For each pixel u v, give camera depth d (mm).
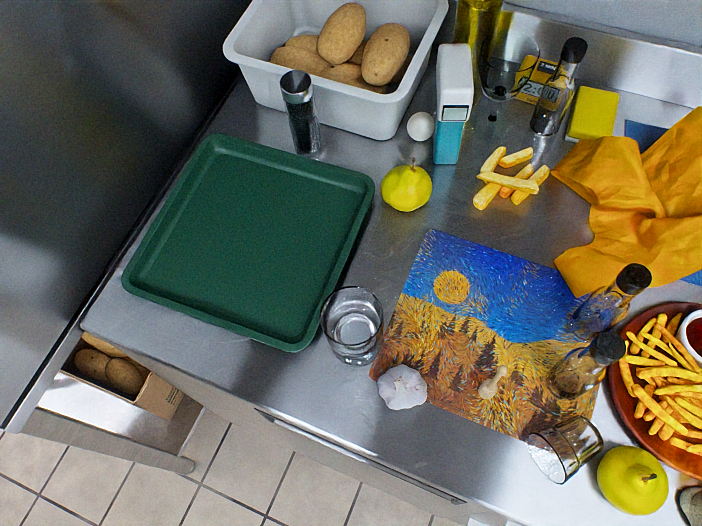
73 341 855
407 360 732
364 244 813
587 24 842
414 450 683
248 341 759
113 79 748
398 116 860
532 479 661
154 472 1563
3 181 639
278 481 1531
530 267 779
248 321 769
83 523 1516
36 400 820
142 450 1202
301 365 740
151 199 935
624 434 676
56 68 655
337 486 1516
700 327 692
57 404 1477
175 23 828
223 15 936
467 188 844
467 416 696
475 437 686
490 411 697
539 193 832
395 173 801
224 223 841
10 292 705
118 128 789
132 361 1452
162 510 1517
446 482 665
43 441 1621
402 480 848
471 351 732
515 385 709
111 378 1391
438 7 850
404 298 771
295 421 709
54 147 692
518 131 885
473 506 747
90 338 1374
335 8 952
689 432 653
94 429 997
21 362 765
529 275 774
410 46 953
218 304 783
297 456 1557
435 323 752
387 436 693
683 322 687
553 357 721
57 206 730
